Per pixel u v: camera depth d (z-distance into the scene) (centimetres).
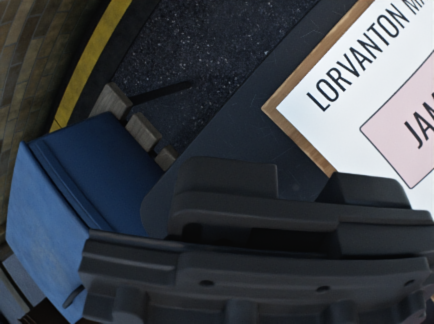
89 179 54.7
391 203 6.5
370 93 20.9
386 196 6.6
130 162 64.1
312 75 22.2
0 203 161.6
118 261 5.3
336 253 5.6
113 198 55.8
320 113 22.9
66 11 99.2
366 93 21.0
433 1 15.8
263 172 6.7
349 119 22.2
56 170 50.3
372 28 19.2
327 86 22.0
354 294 5.3
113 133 66.0
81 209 49.9
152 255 5.5
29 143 50.0
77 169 54.2
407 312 5.4
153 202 33.6
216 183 6.3
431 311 24.4
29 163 48.5
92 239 5.6
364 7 18.9
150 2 103.2
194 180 6.3
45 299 130.6
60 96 135.7
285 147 25.6
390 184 6.9
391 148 21.5
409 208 6.5
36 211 53.0
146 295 5.3
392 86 20.0
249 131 26.4
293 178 26.3
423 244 5.6
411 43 18.3
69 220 48.3
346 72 21.1
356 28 19.7
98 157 59.3
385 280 5.0
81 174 54.2
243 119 26.3
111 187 57.0
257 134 26.2
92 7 110.5
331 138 23.2
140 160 66.4
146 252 5.5
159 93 92.6
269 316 5.7
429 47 17.7
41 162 49.5
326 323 5.4
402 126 20.6
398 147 21.2
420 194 21.5
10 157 141.0
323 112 22.8
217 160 6.8
